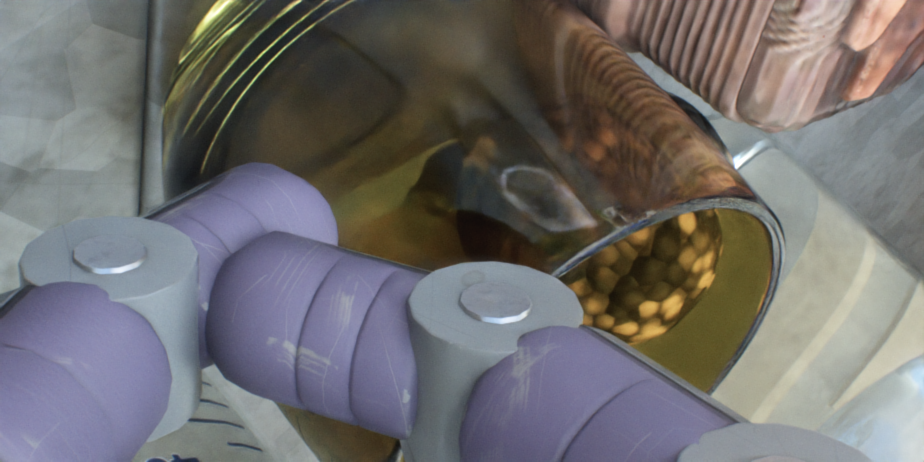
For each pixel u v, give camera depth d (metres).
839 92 0.291
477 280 0.177
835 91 0.290
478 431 0.164
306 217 0.195
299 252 0.181
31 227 0.273
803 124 0.292
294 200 0.195
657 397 0.158
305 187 0.198
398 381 0.171
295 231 0.193
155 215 0.188
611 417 0.156
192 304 0.177
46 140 0.261
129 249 0.177
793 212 0.357
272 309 0.176
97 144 0.268
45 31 0.245
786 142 0.421
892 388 0.329
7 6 0.237
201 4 0.260
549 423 0.158
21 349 0.158
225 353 0.179
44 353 0.159
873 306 0.341
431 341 0.167
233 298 0.178
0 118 0.252
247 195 0.192
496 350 0.165
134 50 0.258
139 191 0.285
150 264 0.176
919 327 0.341
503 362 0.165
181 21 0.260
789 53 0.277
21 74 0.248
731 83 0.288
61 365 0.159
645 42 0.302
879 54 0.284
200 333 0.182
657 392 0.159
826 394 0.331
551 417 0.158
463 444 0.166
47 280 0.172
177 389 0.179
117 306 0.169
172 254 0.178
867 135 0.447
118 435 0.162
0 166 0.259
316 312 0.175
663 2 0.293
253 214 0.191
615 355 0.165
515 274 0.179
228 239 0.186
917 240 0.527
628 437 0.153
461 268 0.179
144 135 0.276
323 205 0.199
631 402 0.157
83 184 0.273
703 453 0.150
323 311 0.175
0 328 0.162
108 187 0.277
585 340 0.167
